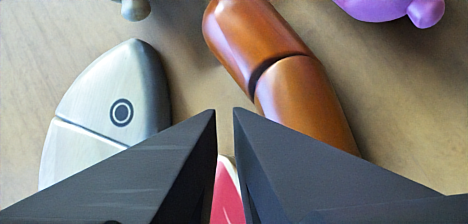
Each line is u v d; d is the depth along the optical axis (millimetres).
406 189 64
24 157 274
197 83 246
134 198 65
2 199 276
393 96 216
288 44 206
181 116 247
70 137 248
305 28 232
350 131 204
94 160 242
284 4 236
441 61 211
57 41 275
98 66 247
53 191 68
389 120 216
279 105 200
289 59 202
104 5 268
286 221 59
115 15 265
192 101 246
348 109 222
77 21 272
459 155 205
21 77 281
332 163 74
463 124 206
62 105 252
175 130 94
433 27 214
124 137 238
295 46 207
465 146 205
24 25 284
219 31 213
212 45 219
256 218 91
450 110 208
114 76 244
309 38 231
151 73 241
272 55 204
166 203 66
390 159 214
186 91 247
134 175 73
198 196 89
